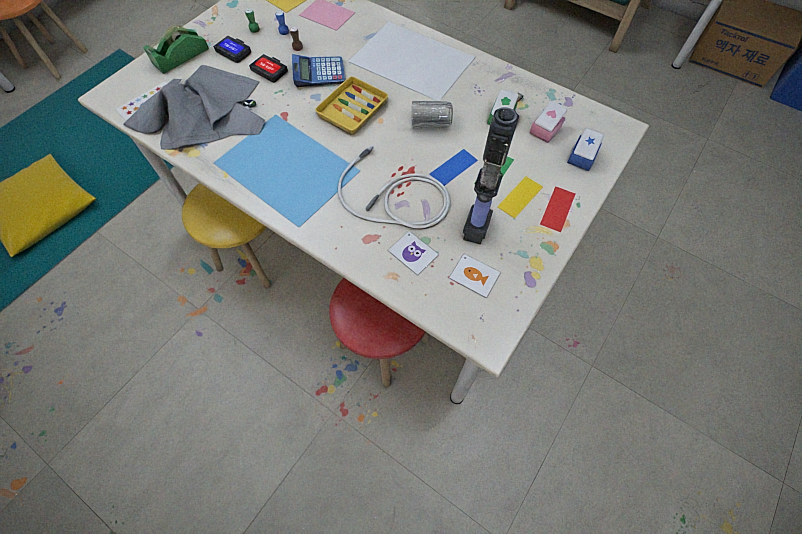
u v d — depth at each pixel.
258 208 1.066
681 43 2.260
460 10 2.379
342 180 1.103
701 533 1.277
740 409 1.436
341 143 1.160
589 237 1.731
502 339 0.918
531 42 2.261
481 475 1.345
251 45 1.337
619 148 1.155
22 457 1.365
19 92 2.088
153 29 2.301
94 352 1.517
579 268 1.669
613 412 1.430
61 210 1.704
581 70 2.167
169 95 1.113
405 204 1.071
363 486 1.331
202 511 1.300
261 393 1.455
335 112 1.206
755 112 2.040
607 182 1.104
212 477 1.341
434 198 1.081
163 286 1.631
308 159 1.134
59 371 1.487
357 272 0.988
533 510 1.303
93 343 1.531
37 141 1.944
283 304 1.599
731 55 2.075
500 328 0.929
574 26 2.320
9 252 1.640
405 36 1.356
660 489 1.329
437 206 1.070
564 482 1.337
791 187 1.845
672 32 2.300
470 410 1.432
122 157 1.903
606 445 1.385
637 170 1.884
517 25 2.323
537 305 0.953
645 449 1.380
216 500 1.313
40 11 2.343
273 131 1.177
